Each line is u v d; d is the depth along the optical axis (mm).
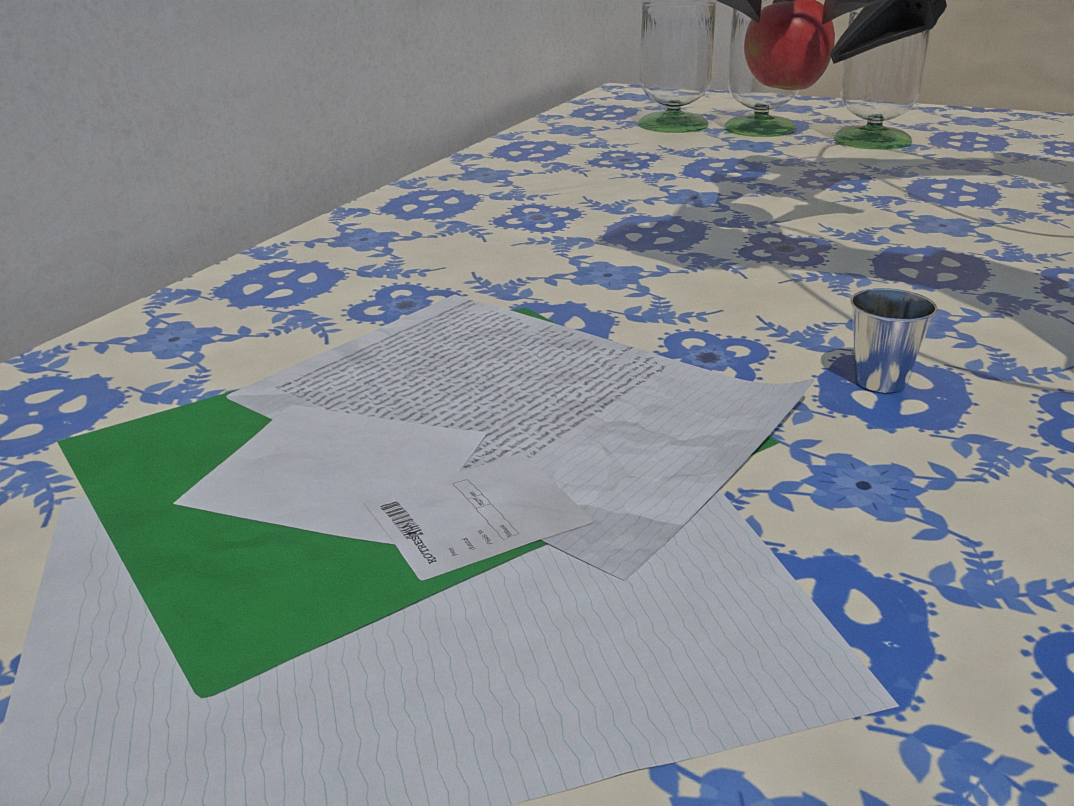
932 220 886
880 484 499
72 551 457
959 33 2167
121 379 619
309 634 401
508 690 374
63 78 714
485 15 1227
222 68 851
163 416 574
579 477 506
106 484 508
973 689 372
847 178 1015
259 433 553
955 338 657
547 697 370
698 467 512
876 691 371
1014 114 1280
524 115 1375
